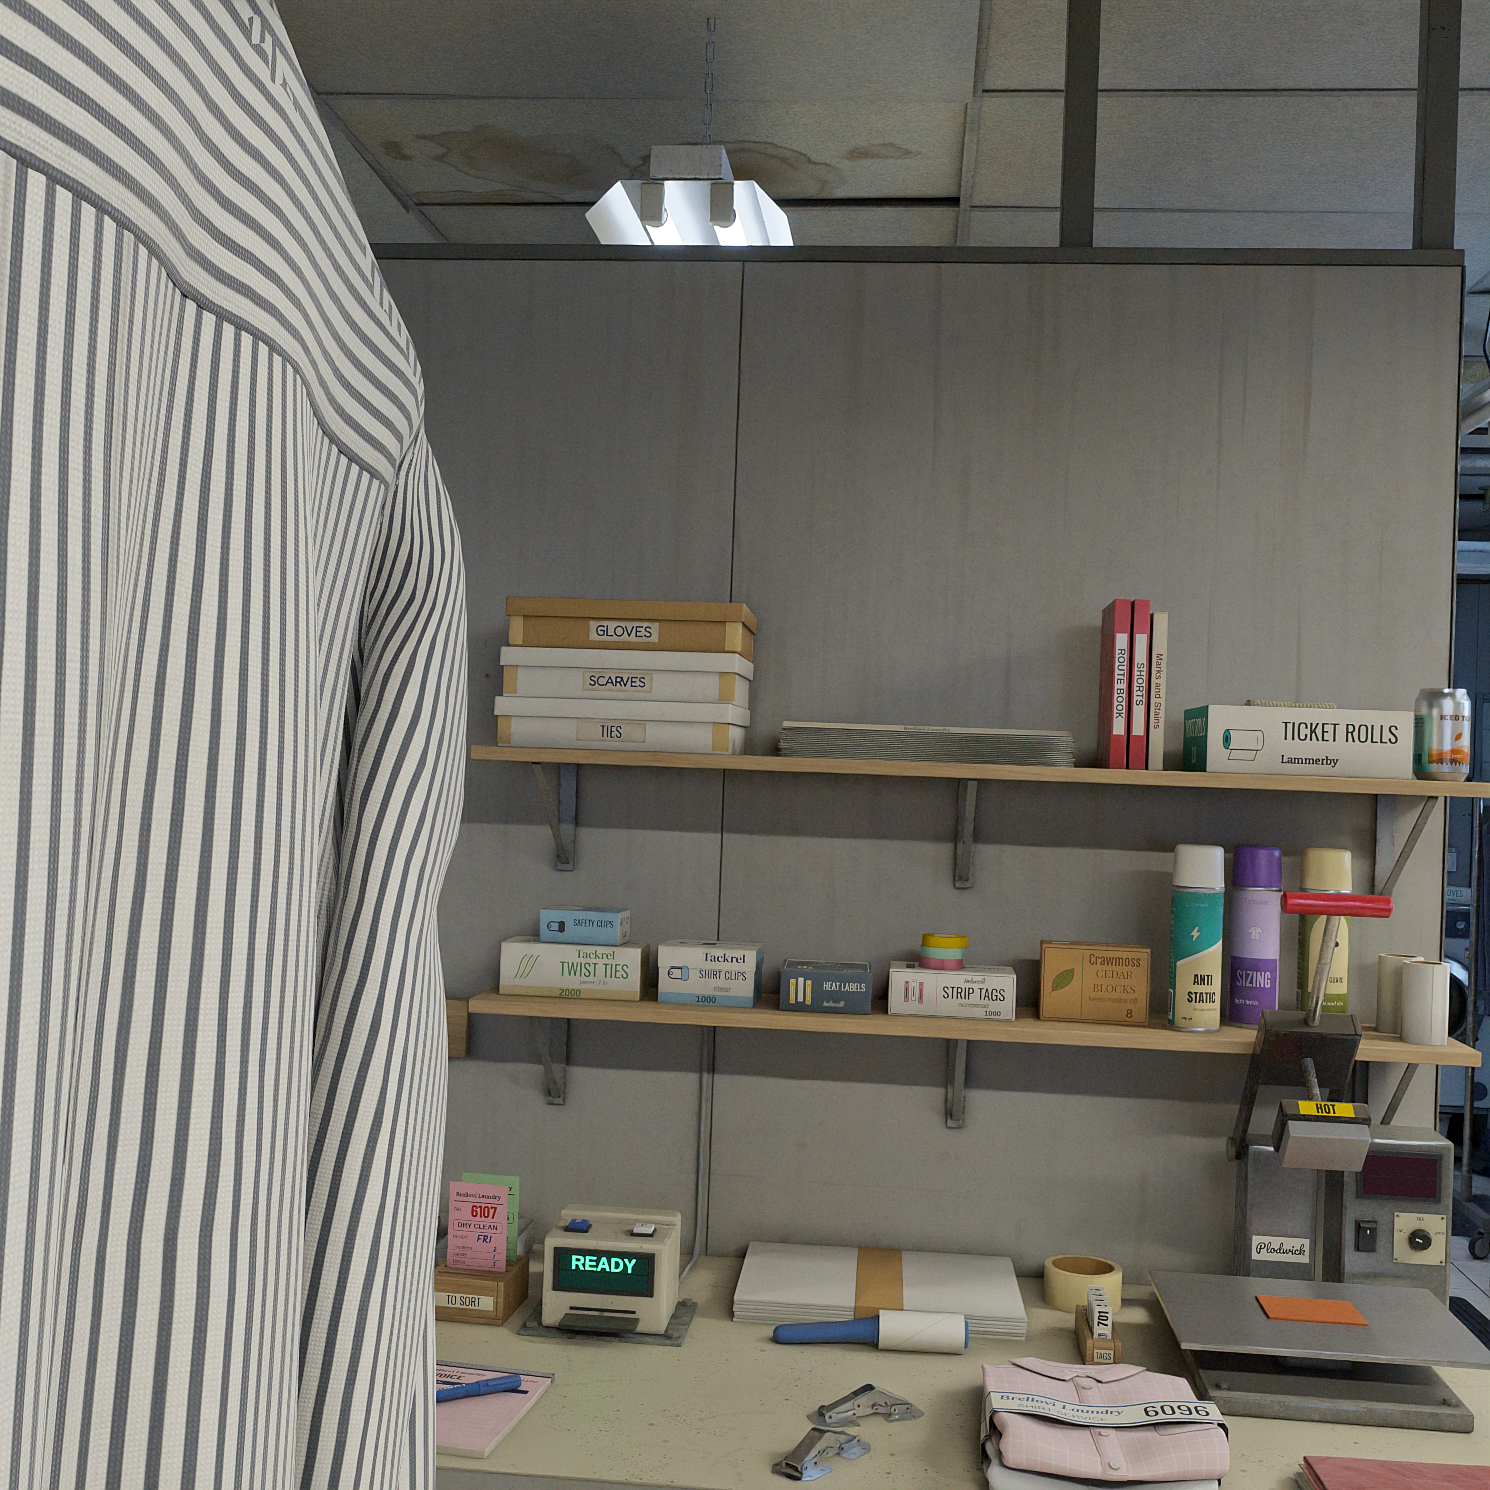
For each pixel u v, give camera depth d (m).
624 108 3.094
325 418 0.424
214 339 0.350
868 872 2.325
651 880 2.355
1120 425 2.300
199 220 0.338
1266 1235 2.118
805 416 2.344
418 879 0.483
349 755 0.511
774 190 3.531
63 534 0.277
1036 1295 2.210
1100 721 2.217
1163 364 2.295
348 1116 0.461
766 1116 2.333
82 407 0.283
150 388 0.317
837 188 3.512
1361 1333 1.879
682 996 2.201
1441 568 2.254
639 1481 1.594
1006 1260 2.262
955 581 2.319
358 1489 0.452
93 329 0.285
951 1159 2.307
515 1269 2.066
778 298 2.351
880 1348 1.972
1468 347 4.532
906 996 2.167
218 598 0.354
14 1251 0.272
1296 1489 1.632
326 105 3.136
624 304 2.373
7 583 0.264
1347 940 2.171
